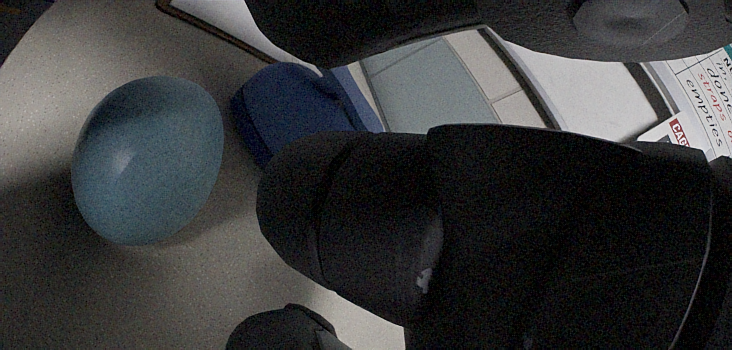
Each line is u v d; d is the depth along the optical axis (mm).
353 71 450
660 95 190
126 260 61
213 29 142
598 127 266
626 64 228
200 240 98
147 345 54
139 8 78
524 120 350
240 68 166
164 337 62
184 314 75
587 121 276
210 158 69
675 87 145
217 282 97
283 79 131
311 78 147
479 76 396
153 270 71
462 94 410
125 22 70
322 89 146
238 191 131
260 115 136
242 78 165
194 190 62
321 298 154
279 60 214
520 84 356
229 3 165
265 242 134
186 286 82
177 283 79
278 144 142
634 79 222
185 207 61
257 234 132
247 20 185
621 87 239
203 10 131
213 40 144
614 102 248
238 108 140
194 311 80
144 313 59
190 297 82
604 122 260
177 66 109
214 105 77
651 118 207
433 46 451
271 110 133
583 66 278
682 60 140
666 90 160
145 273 67
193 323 77
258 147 145
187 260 88
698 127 120
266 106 133
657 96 195
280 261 138
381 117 490
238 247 117
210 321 85
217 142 74
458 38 424
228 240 113
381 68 508
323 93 145
